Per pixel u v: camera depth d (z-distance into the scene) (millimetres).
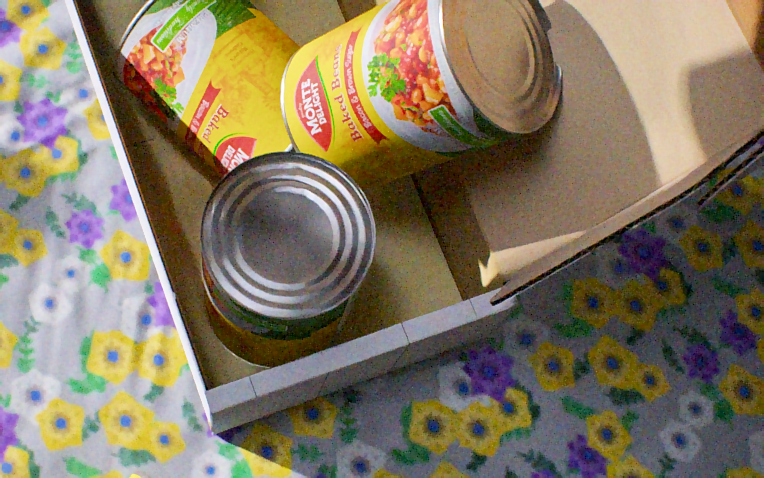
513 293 445
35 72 591
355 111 465
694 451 554
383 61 447
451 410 552
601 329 570
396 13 448
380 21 455
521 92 451
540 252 488
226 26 522
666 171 436
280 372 485
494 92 439
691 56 423
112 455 534
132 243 567
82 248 564
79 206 570
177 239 566
